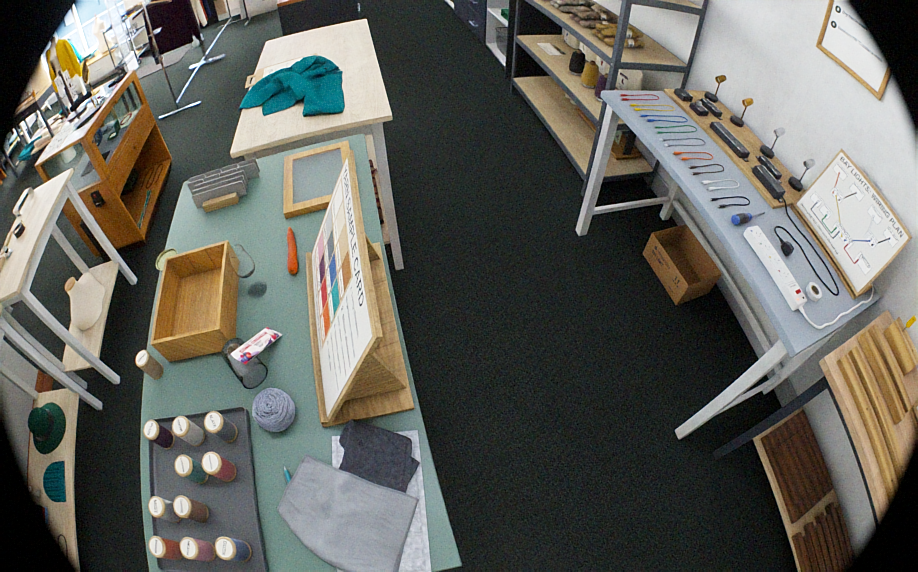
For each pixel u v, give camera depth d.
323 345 0.841
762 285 1.037
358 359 0.640
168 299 0.919
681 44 1.838
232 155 1.328
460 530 1.436
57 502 1.076
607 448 1.618
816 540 1.051
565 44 2.717
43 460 1.178
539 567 1.341
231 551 0.570
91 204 1.843
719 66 1.633
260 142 1.345
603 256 2.209
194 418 0.789
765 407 1.669
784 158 1.426
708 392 1.740
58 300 2.010
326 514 0.677
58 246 2.323
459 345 1.907
